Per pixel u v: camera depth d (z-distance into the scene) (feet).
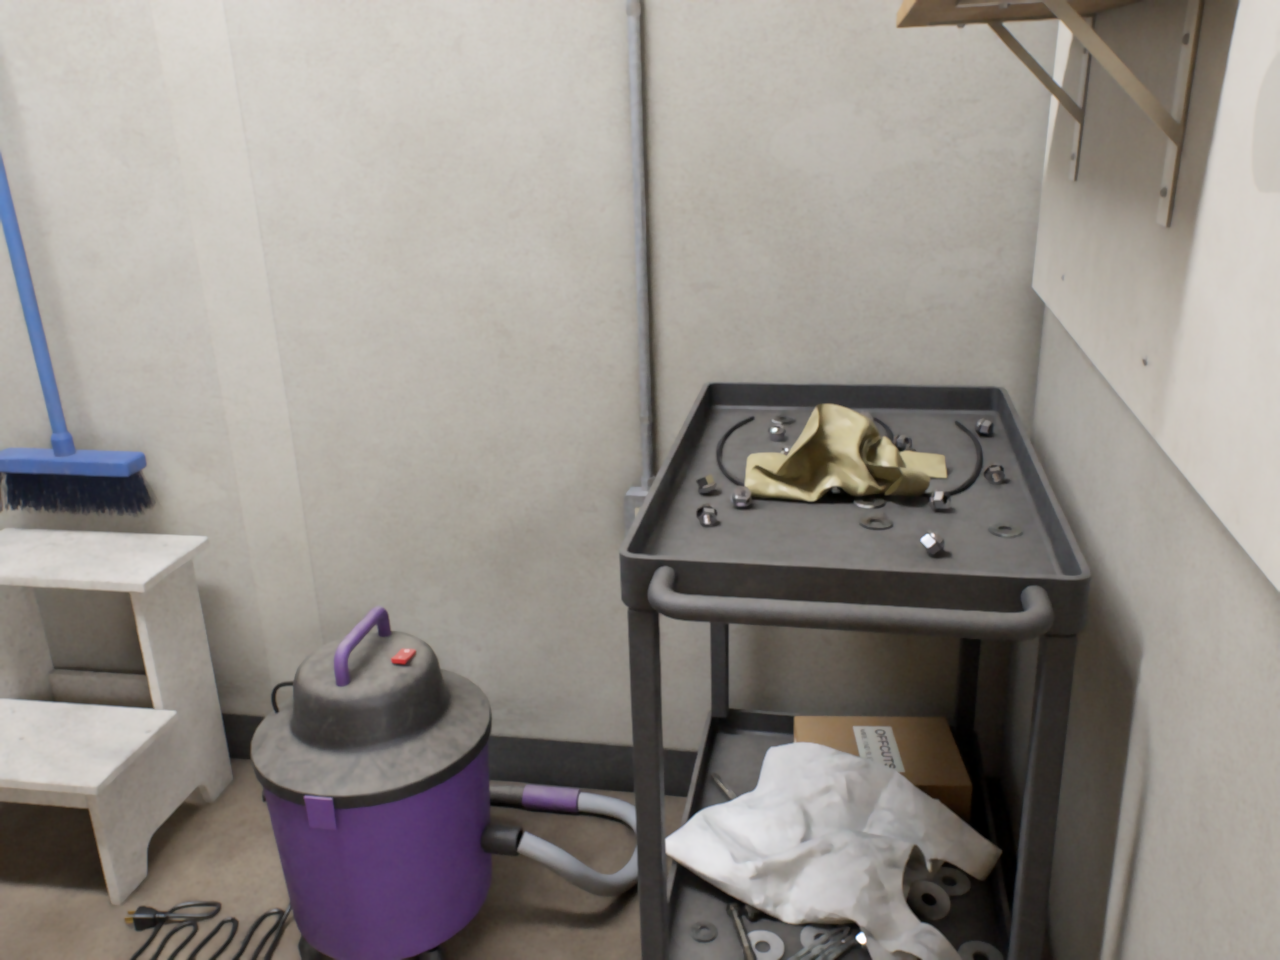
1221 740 2.600
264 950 5.490
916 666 5.942
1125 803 3.434
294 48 5.417
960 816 5.217
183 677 6.284
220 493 6.404
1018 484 4.311
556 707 6.483
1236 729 2.506
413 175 5.524
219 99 5.578
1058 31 4.529
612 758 6.517
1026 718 5.261
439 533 6.220
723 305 5.452
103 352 6.222
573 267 5.531
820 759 5.290
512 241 5.544
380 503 6.225
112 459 6.158
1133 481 3.453
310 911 5.112
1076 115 3.933
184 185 5.775
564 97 5.250
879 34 4.898
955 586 3.280
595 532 6.030
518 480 6.008
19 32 5.659
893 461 4.287
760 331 5.463
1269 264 2.127
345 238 5.709
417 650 5.174
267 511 6.384
